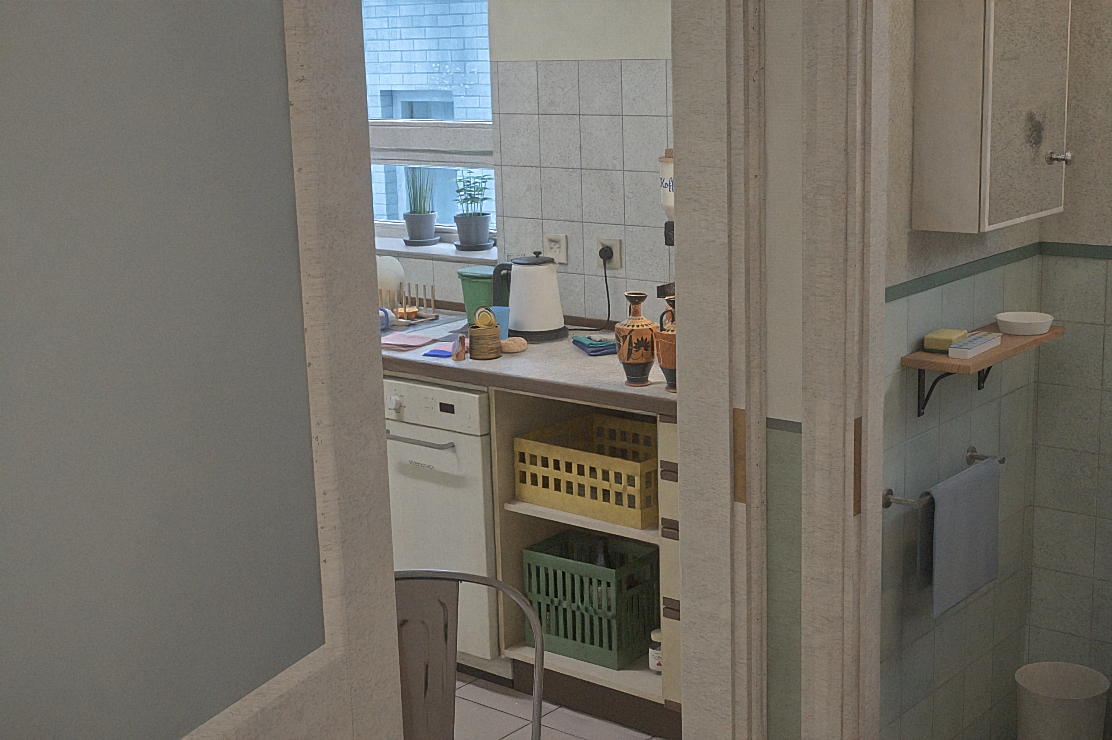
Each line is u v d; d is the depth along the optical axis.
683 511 2.837
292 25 1.712
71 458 1.449
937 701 3.450
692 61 2.645
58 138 1.408
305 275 1.770
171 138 1.550
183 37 1.557
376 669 1.940
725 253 2.660
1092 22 3.418
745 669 2.812
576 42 4.335
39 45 1.380
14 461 1.384
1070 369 3.596
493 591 4.135
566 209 4.469
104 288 1.476
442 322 4.612
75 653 1.471
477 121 4.891
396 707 1.991
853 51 2.493
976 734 3.635
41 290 1.401
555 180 4.475
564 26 4.352
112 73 1.467
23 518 1.398
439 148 4.992
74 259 1.437
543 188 4.509
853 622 2.698
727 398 2.713
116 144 1.478
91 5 1.436
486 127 4.853
